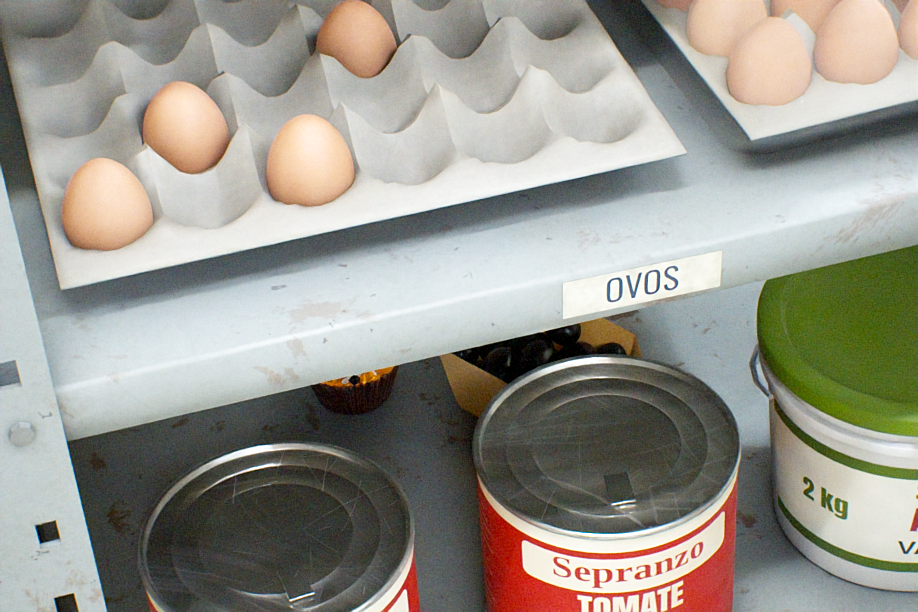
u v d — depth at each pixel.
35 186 1.073
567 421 1.258
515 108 1.055
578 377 1.288
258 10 1.149
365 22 1.078
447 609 1.345
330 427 1.483
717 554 1.233
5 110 1.128
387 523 1.199
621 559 1.191
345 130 1.029
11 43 1.126
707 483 1.211
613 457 1.232
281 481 1.230
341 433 1.477
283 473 1.235
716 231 1.015
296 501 1.217
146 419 0.975
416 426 1.479
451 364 1.454
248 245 0.978
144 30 1.139
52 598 1.021
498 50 1.089
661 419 1.255
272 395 1.512
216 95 1.060
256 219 0.994
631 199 1.038
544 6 1.140
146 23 1.142
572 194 1.044
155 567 1.182
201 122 1.028
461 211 1.038
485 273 0.999
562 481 1.218
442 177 1.012
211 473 1.239
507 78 1.087
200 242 0.982
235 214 1.028
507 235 1.021
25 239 1.038
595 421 1.256
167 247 0.980
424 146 1.047
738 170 1.053
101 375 0.956
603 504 1.202
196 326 0.980
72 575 1.015
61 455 0.968
